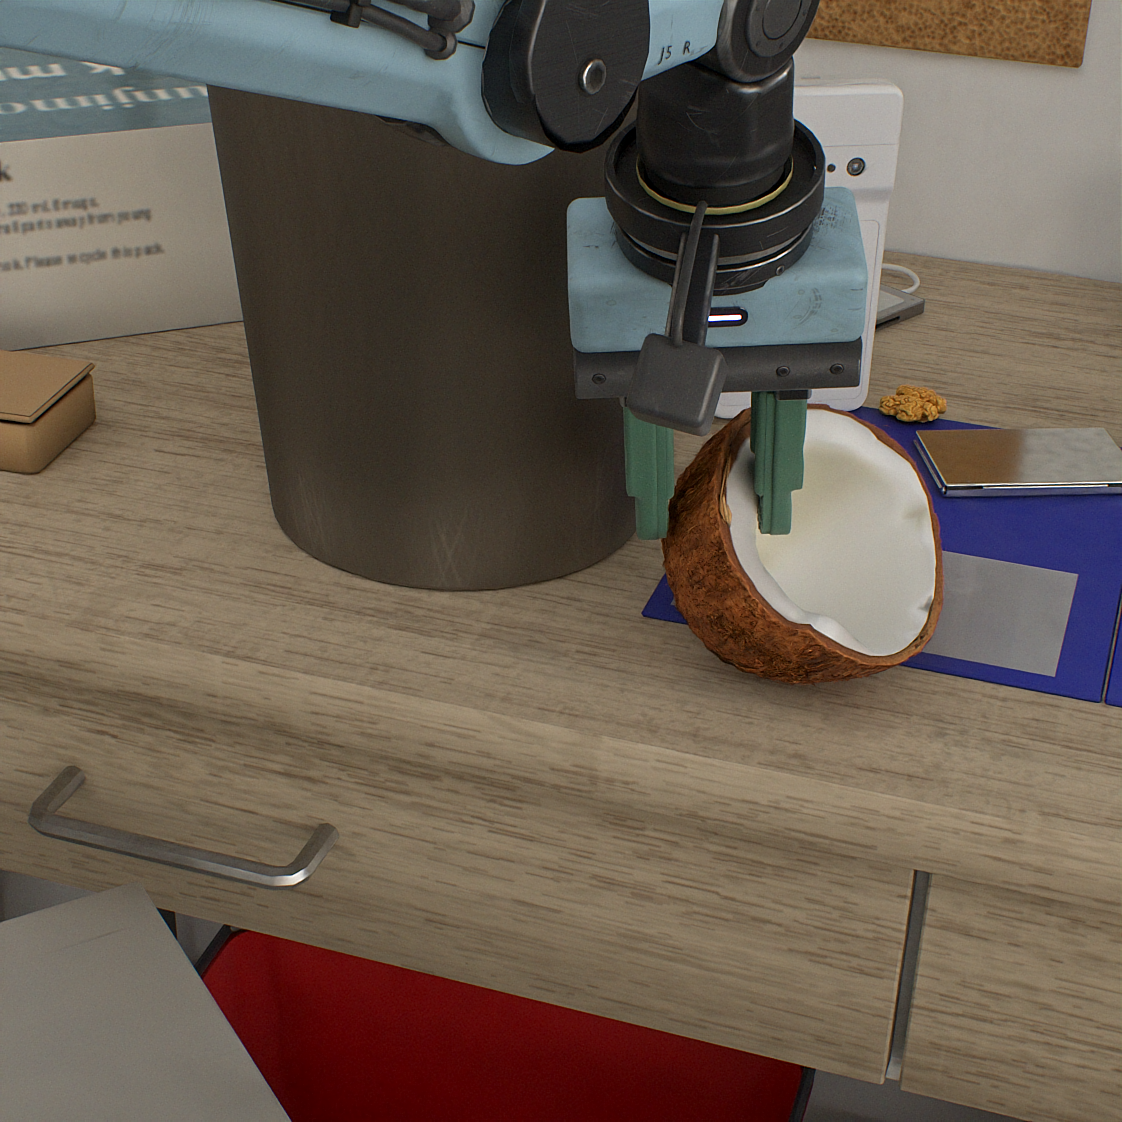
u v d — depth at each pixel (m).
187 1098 0.703
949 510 0.920
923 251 1.213
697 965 0.835
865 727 0.770
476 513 0.825
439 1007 1.394
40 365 0.962
